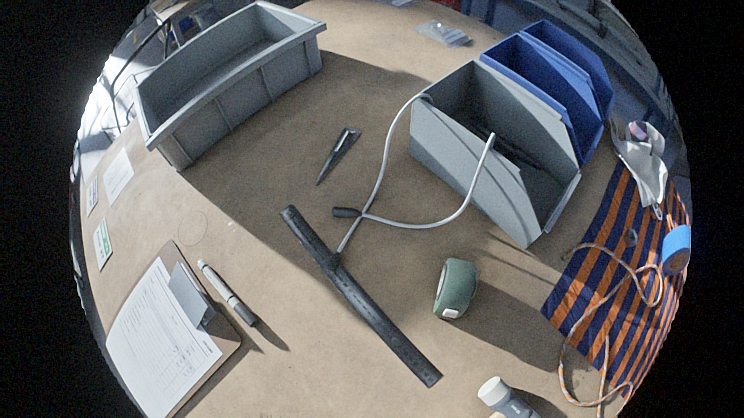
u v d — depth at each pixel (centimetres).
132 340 35.0
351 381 35.2
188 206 47.0
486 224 44.6
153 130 44.9
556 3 126.6
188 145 47.7
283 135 53.0
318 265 42.4
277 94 56.9
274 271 42.0
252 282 41.2
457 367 35.7
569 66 44.7
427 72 60.1
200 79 62.9
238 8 271.8
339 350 37.1
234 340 37.0
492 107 48.3
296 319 39.0
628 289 38.1
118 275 40.8
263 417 32.4
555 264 41.3
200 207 46.9
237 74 44.9
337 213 44.6
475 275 34.9
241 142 52.8
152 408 29.0
